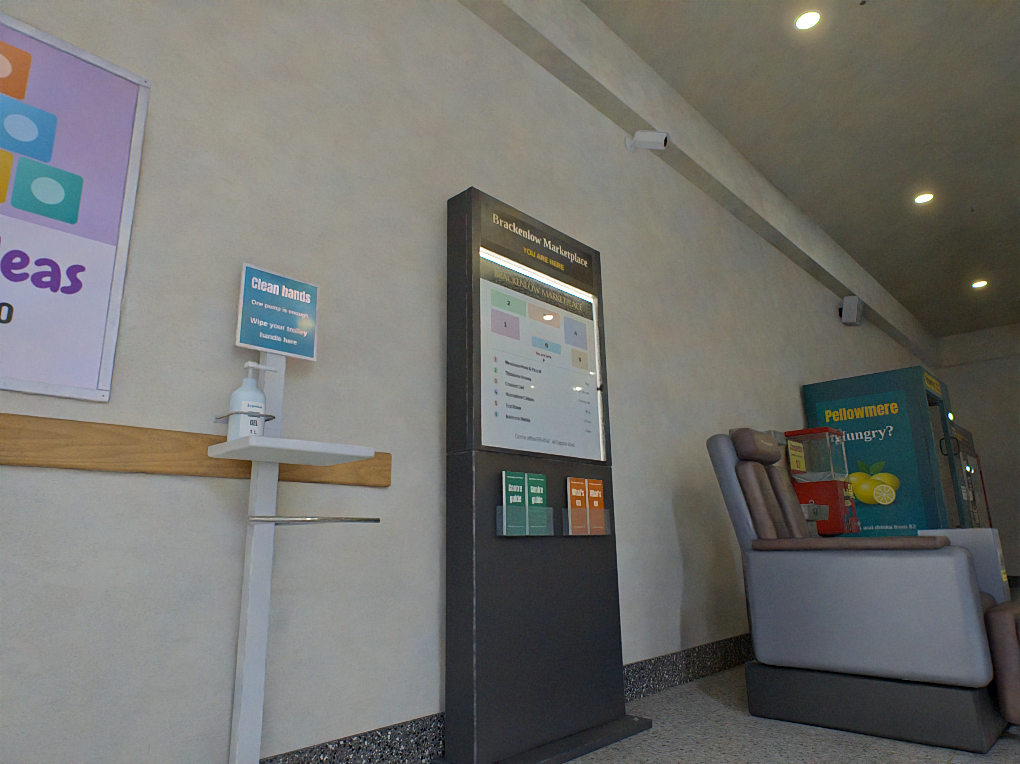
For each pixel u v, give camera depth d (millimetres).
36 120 1558
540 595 2258
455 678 2036
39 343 1482
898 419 4585
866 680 2300
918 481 4441
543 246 2639
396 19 2546
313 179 2125
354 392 2093
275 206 2004
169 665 1567
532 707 2135
